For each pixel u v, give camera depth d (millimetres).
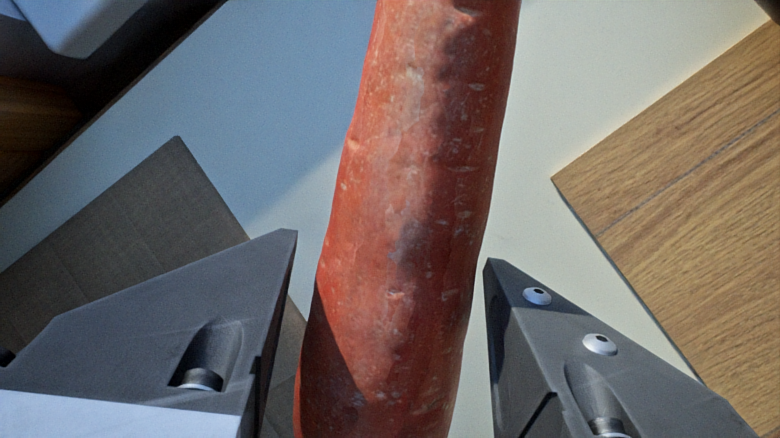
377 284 113
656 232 229
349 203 114
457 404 253
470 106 104
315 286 128
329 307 120
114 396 72
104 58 301
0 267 283
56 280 274
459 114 103
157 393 74
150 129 262
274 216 257
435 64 101
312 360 126
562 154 234
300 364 134
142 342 84
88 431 66
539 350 100
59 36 234
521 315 111
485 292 134
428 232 108
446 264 112
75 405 68
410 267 111
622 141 227
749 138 220
